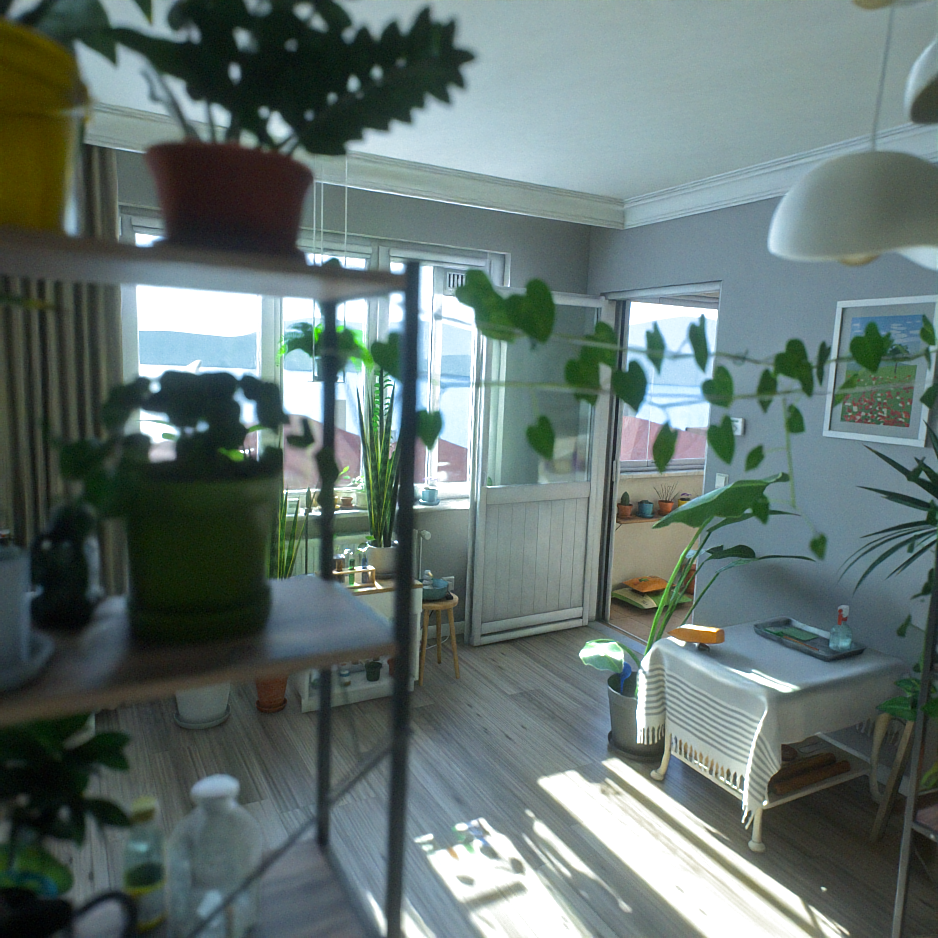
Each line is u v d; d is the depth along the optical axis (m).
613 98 2.754
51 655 0.820
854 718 2.826
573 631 4.887
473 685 4.007
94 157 3.189
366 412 4.334
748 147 3.291
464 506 4.502
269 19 0.780
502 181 3.985
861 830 2.884
